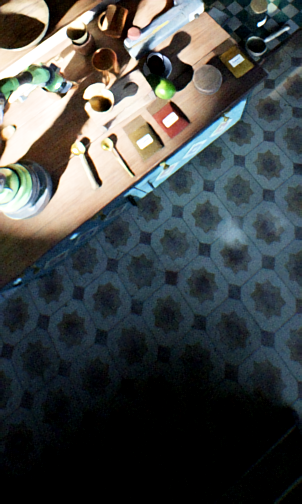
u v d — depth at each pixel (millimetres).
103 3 1549
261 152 2019
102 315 1825
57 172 1338
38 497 1587
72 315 1846
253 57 1540
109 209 1603
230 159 2030
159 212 1977
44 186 1279
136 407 1658
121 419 1649
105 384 1710
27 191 1193
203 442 1573
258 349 1672
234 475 1516
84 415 1676
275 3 1627
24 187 1180
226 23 1626
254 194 1938
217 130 1816
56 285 1913
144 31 1404
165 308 1794
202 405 1623
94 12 1556
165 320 1774
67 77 1492
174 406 1638
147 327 1774
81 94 1451
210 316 1752
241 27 1606
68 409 1694
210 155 2056
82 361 1761
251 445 1545
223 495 1435
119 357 1744
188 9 1444
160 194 2014
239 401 1609
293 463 1435
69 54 1535
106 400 1685
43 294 1906
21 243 1258
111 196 1273
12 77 1071
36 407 1717
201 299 1786
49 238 1249
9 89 1034
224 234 1884
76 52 1533
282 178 1948
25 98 1257
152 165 1294
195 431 1592
